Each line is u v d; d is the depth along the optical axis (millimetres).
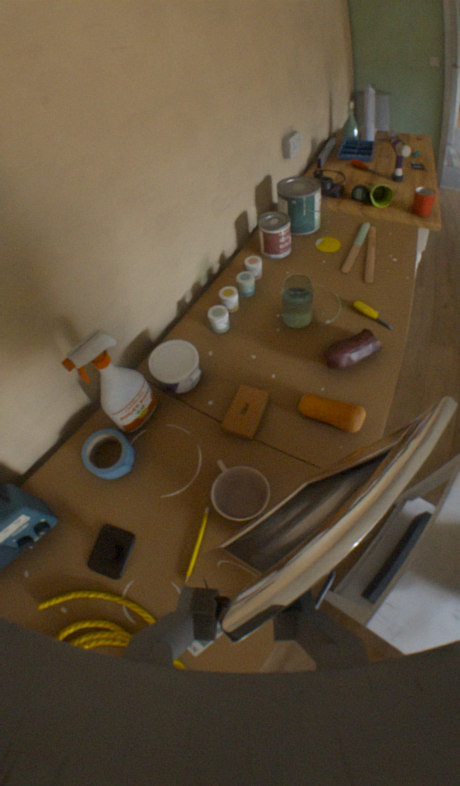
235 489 437
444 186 2488
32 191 470
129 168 631
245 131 990
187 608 60
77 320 587
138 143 637
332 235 1016
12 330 472
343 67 2086
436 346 1260
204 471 481
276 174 1257
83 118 519
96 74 518
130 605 265
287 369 639
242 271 958
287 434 513
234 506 410
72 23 451
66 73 470
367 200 1156
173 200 763
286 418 542
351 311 731
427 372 1165
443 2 1619
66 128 497
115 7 509
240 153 987
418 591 246
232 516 369
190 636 53
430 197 948
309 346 677
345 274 848
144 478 482
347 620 441
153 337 793
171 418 591
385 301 727
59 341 557
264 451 494
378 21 2060
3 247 443
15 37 382
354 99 2587
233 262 1004
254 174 1092
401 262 828
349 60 2267
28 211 470
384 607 245
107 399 514
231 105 896
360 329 678
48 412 549
